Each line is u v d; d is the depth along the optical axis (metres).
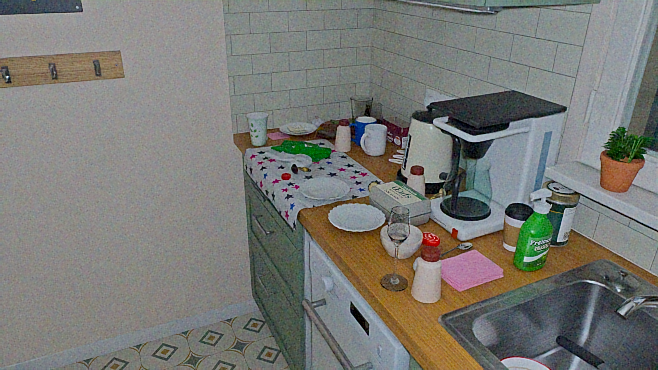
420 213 1.236
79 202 1.751
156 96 1.722
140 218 1.875
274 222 1.687
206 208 1.982
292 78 1.915
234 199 2.021
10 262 1.727
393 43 1.859
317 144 1.786
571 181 1.112
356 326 1.132
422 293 0.969
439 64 1.631
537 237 1.036
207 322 2.199
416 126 1.394
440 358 0.840
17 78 1.499
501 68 1.382
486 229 1.199
